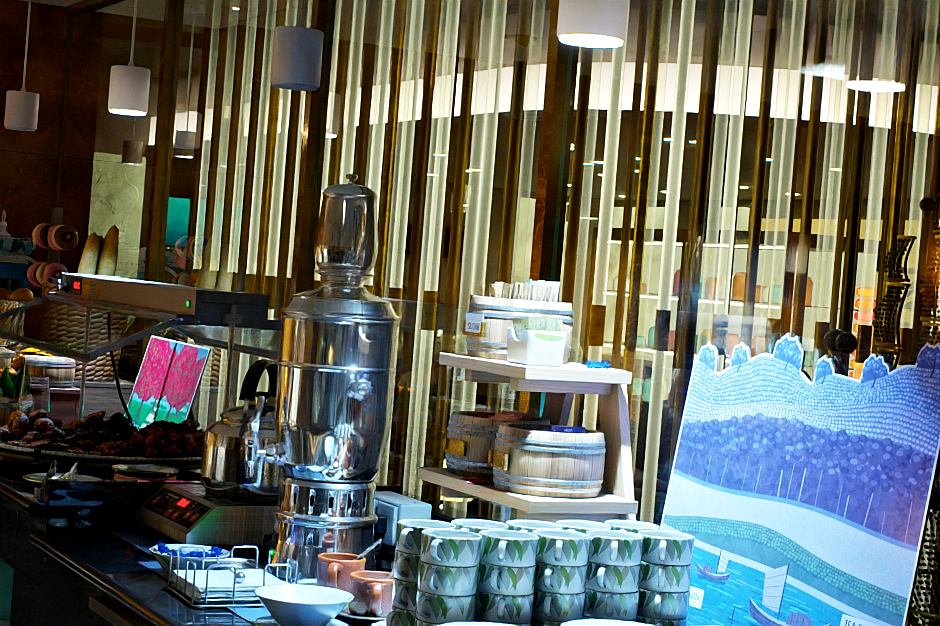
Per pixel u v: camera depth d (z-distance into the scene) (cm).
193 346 495.0
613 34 280.6
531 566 259.2
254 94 546.2
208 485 356.4
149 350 529.1
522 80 428.5
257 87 546.3
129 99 500.1
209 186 574.6
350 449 324.6
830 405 270.2
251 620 287.7
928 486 248.5
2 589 446.4
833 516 264.4
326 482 326.2
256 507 348.5
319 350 323.1
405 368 451.6
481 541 253.1
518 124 428.7
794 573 269.3
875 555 254.9
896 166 462.7
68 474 381.3
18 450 404.2
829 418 269.7
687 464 298.7
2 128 669.2
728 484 287.9
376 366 326.2
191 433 431.5
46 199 678.6
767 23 436.9
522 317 305.9
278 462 328.6
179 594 302.5
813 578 265.3
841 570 260.4
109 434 423.6
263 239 532.9
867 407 262.9
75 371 557.8
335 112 491.1
